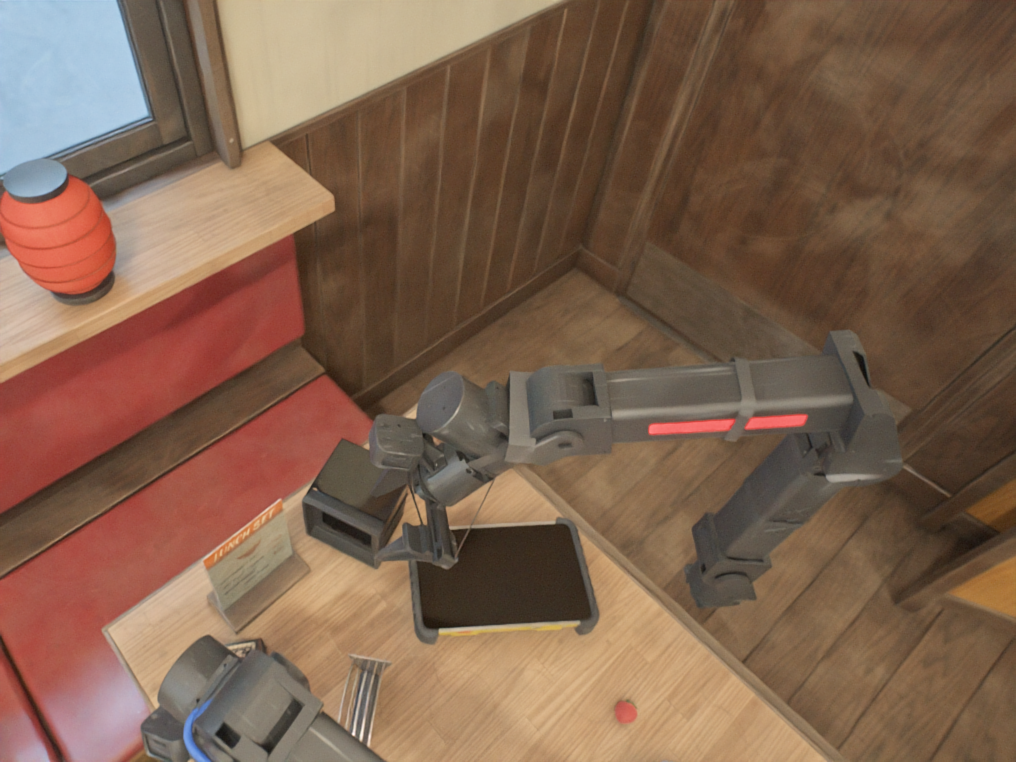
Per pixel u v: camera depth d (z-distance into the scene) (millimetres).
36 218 837
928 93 1386
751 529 788
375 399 1964
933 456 1737
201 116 1099
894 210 1524
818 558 1744
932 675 1597
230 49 1039
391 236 1562
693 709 877
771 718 874
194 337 1259
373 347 1799
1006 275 1444
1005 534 1418
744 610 1664
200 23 952
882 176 1509
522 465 1105
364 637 917
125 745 1085
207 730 506
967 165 1398
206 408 1450
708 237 1893
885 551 1760
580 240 2232
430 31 1276
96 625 1188
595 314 2200
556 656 909
